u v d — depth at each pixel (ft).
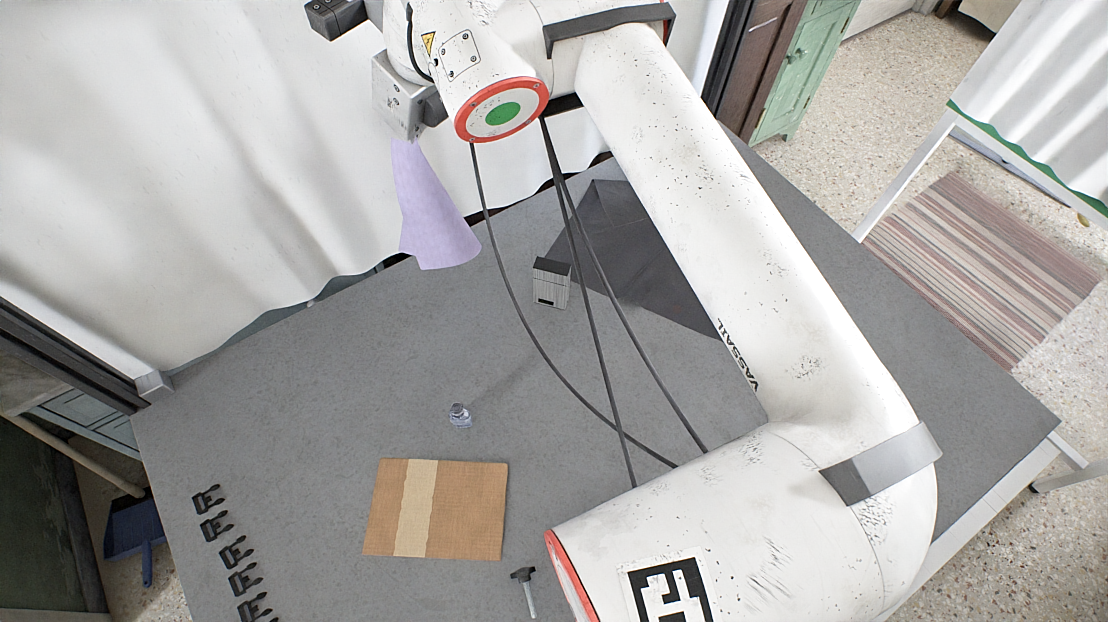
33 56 1.833
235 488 2.901
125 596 5.119
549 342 3.339
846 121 8.336
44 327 2.492
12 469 4.894
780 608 0.849
